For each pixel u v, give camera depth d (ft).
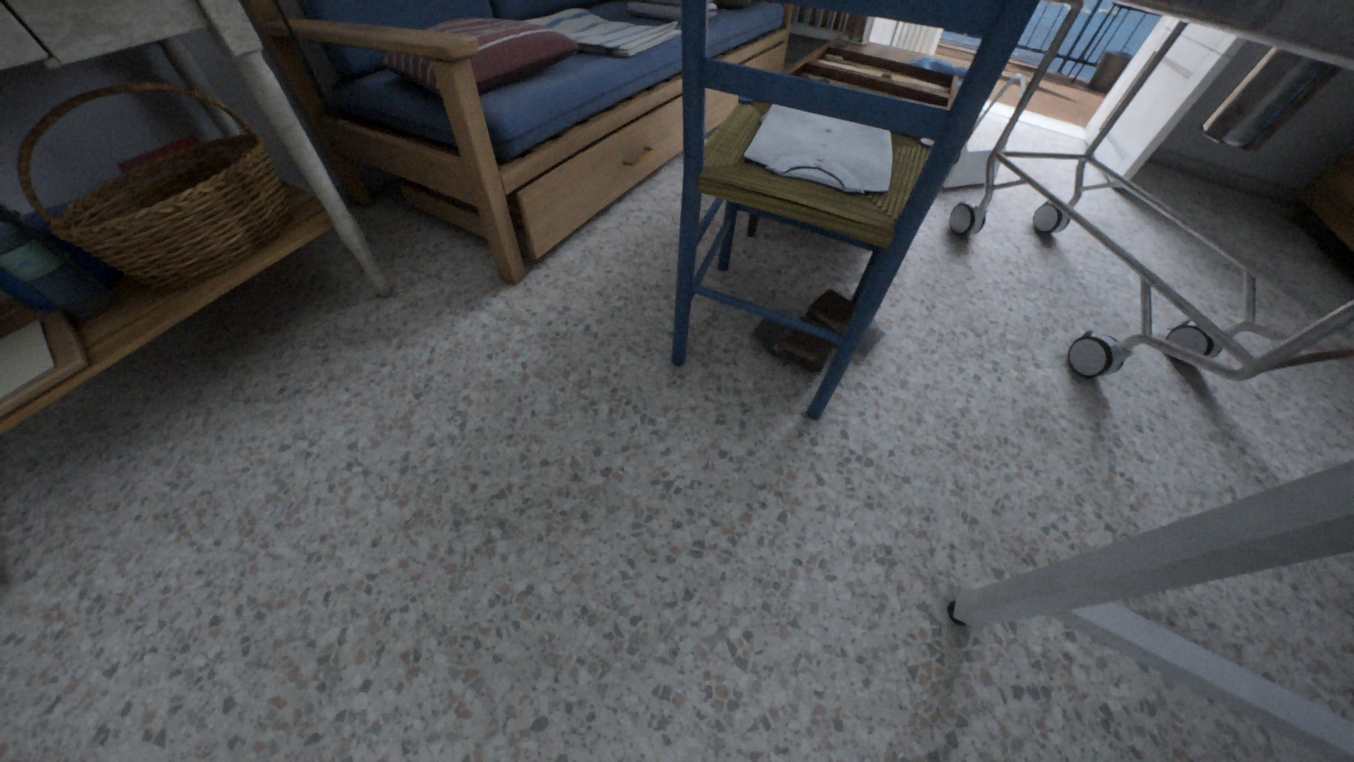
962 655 1.950
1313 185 4.664
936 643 1.993
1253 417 2.844
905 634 2.028
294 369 3.103
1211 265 4.192
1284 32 1.630
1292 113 2.108
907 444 2.748
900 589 2.173
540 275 3.794
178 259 2.371
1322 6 1.500
